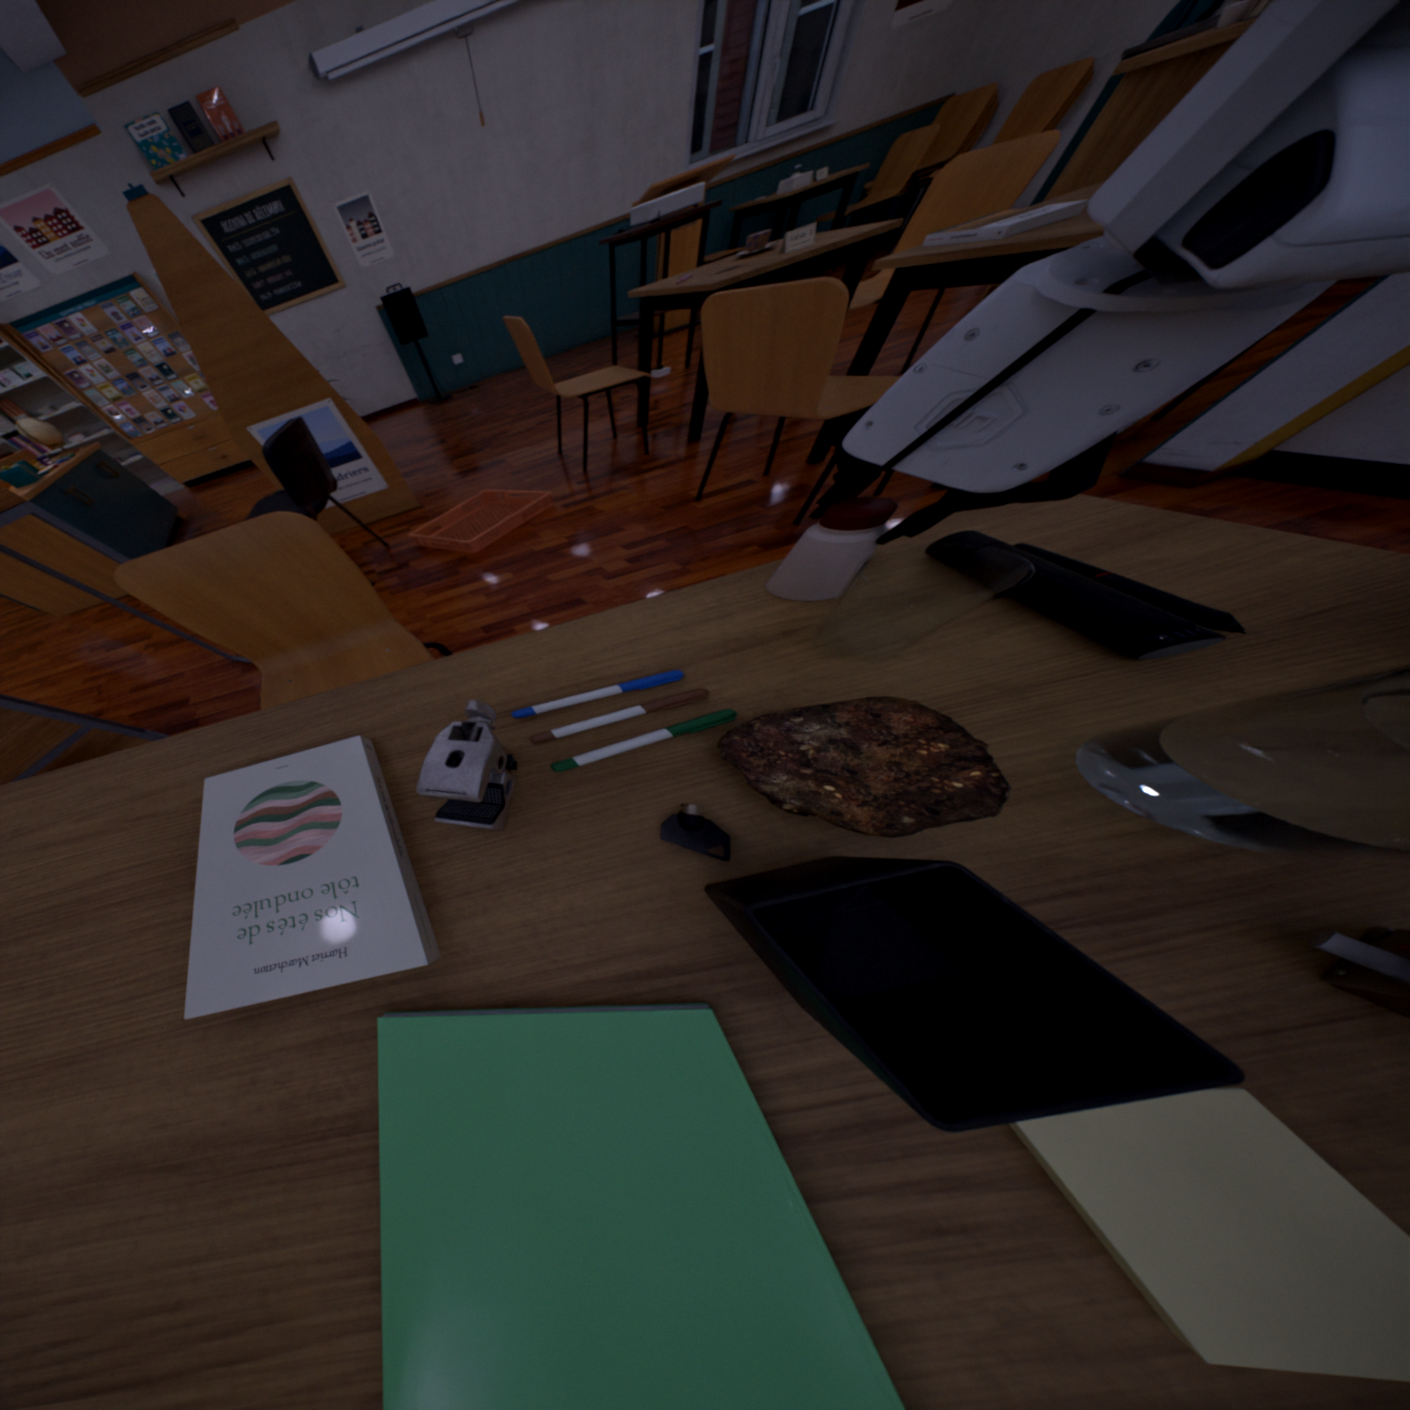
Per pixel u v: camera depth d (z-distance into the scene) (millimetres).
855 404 1130
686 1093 181
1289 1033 158
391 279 3539
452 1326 156
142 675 1912
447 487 2547
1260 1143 140
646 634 385
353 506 2360
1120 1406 123
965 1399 129
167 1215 202
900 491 1436
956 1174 156
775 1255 149
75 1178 221
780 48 2921
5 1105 253
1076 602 273
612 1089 187
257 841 317
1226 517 1047
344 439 2015
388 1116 200
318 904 271
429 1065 209
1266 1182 136
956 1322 137
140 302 3311
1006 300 170
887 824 207
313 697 447
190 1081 237
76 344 3418
